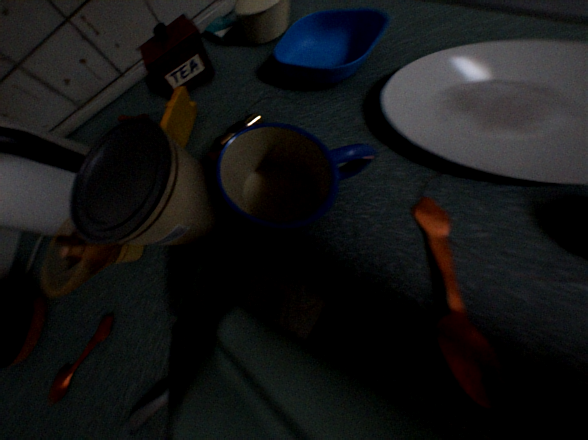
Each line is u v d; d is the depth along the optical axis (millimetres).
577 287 103
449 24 198
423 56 195
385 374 118
